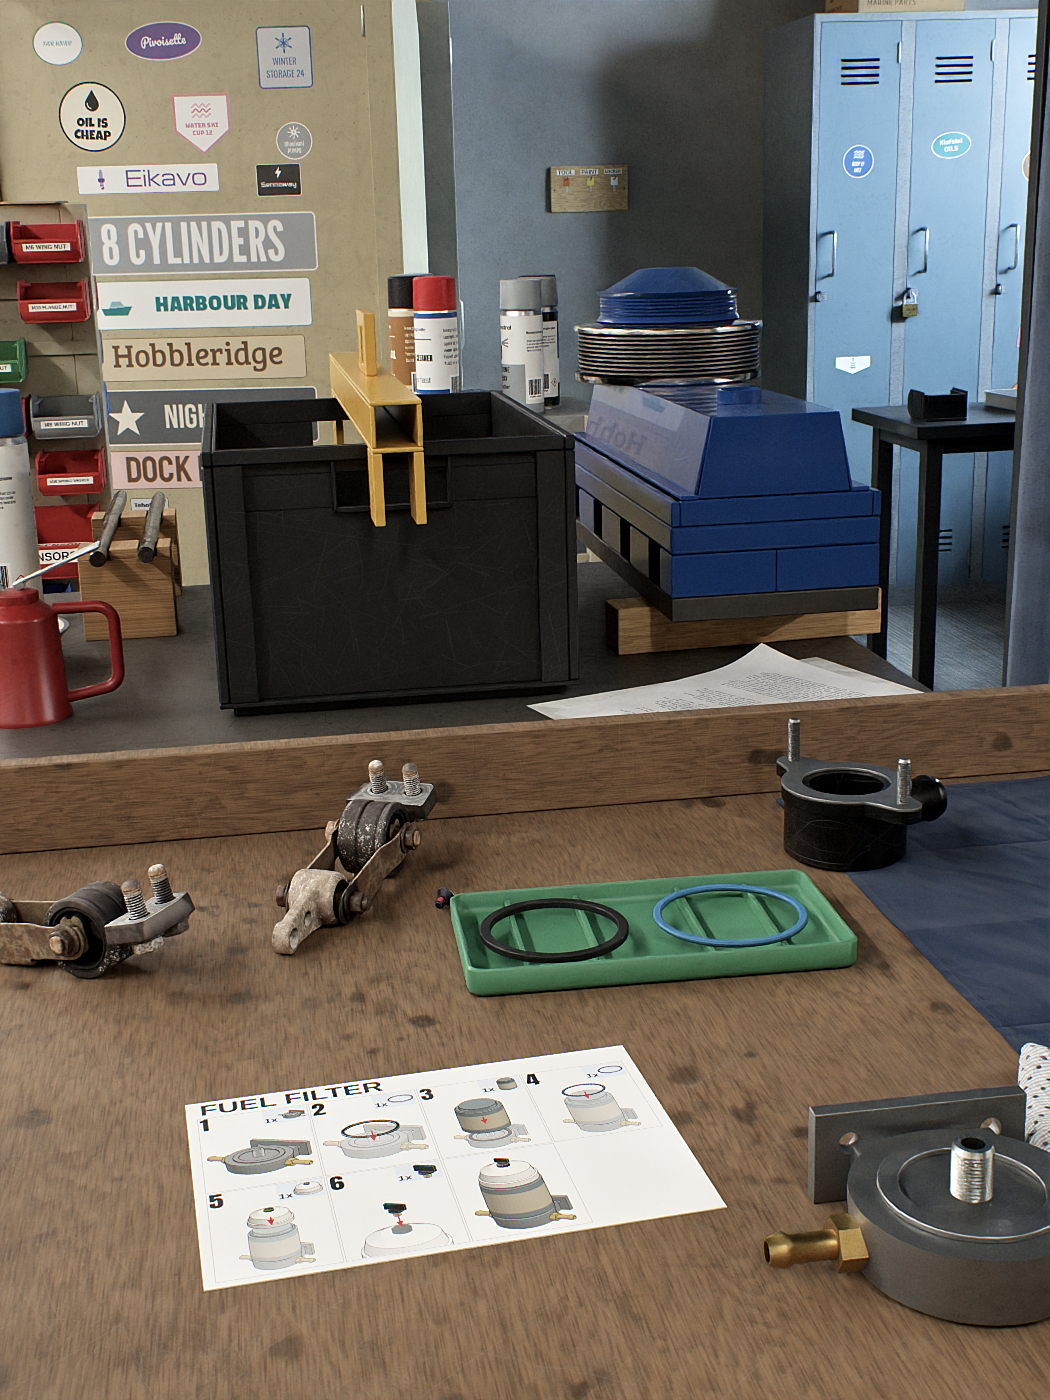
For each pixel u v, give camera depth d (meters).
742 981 0.915
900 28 5.330
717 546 1.514
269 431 1.750
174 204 3.858
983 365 5.651
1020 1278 0.619
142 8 3.752
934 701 1.211
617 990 0.909
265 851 1.125
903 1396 0.595
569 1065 0.829
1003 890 1.025
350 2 3.729
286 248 3.871
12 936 0.951
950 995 0.893
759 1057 0.833
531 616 1.451
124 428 3.997
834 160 5.401
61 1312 0.654
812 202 5.424
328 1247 0.688
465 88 5.647
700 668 1.545
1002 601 5.847
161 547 1.701
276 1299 0.657
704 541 1.511
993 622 5.558
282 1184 0.734
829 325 5.534
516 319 2.595
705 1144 0.757
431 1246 0.687
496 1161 0.747
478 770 1.170
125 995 0.920
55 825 1.133
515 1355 0.621
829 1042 0.846
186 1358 0.625
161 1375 0.617
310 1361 0.621
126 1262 0.684
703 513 1.505
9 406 1.713
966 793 1.195
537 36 5.641
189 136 3.817
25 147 3.841
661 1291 0.655
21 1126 0.790
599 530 1.839
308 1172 0.743
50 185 3.860
